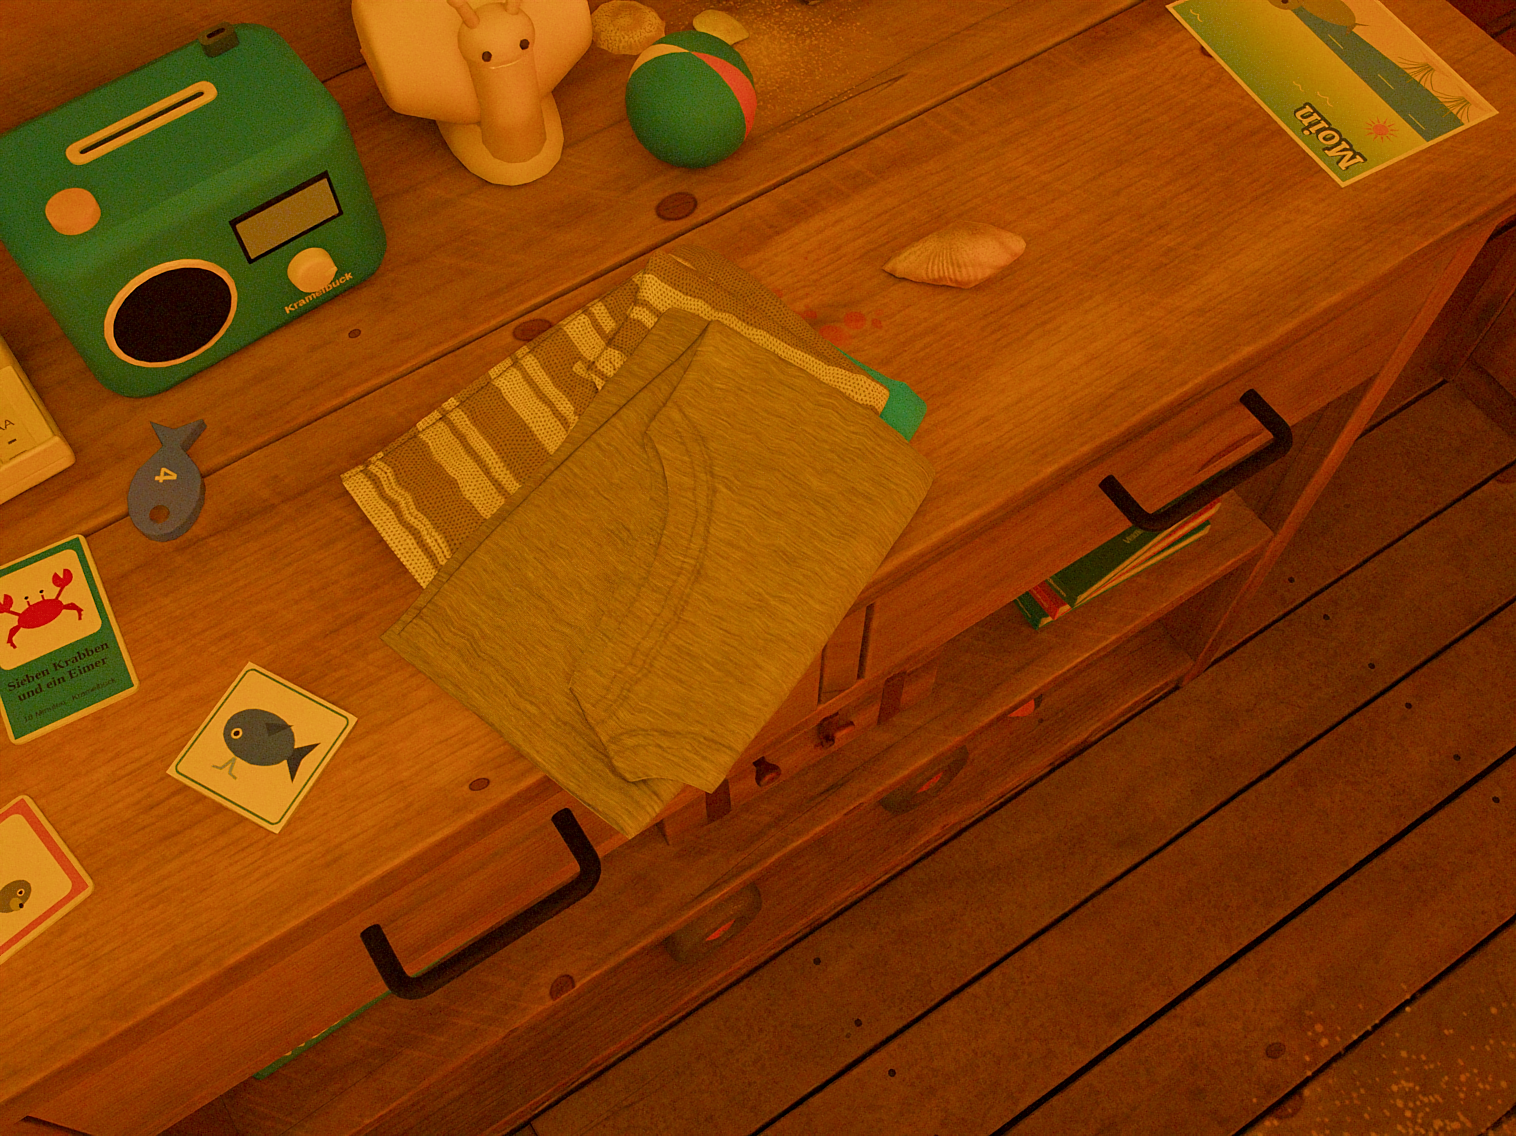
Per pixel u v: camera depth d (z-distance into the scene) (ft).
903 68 2.556
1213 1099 4.010
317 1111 3.060
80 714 1.986
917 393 2.240
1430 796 4.413
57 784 1.947
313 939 1.927
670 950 3.821
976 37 2.591
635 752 1.903
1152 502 2.863
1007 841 4.347
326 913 1.886
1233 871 4.305
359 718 1.991
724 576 1.993
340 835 1.915
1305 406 2.965
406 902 2.202
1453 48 2.581
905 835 4.150
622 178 2.438
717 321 2.113
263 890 1.881
